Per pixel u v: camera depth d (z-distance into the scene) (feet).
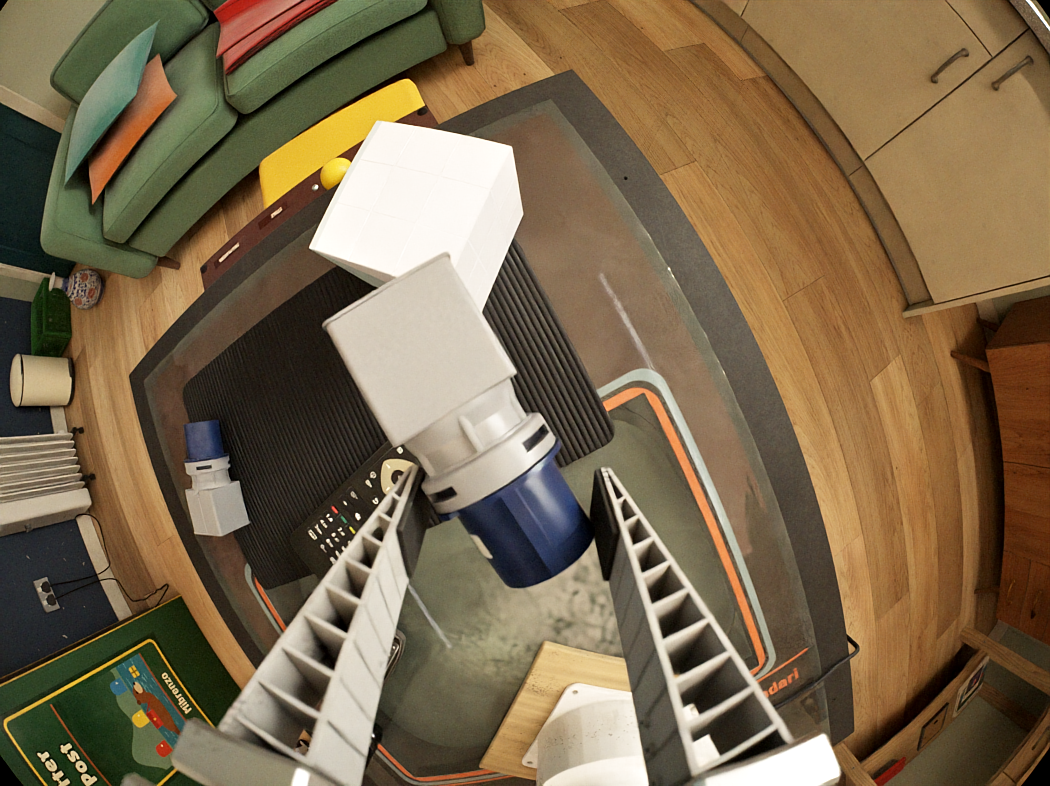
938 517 2.672
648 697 0.208
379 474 0.862
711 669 0.196
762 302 2.919
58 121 1.593
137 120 1.663
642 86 3.023
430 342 0.349
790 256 2.902
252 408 0.967
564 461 0.904
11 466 1.913
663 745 0.165
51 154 1.849
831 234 2.867
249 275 1.007
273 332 0.966
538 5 3.118
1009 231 1.135
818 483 2.843
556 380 0.909
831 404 2.849
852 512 2.800
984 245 1.449
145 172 1.904
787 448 0.889
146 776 1.147
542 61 3.096
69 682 1.111
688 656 0.244
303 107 2.500
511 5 3.141
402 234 0.636
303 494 0.950
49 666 0.990
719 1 2.653
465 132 0.967
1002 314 2.245
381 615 0.271
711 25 2.974
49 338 3.139
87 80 1.294
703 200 2.969
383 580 0.286
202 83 1.874
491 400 0.367
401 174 0.639
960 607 2.531
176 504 1.021
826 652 0.852
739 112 2.950
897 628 2.665
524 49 3.112
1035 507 1.436
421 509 0.405
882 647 2.674
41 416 3.068
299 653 0.191
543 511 0.364
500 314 0.921
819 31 1.802
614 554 0.342
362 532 0.316
